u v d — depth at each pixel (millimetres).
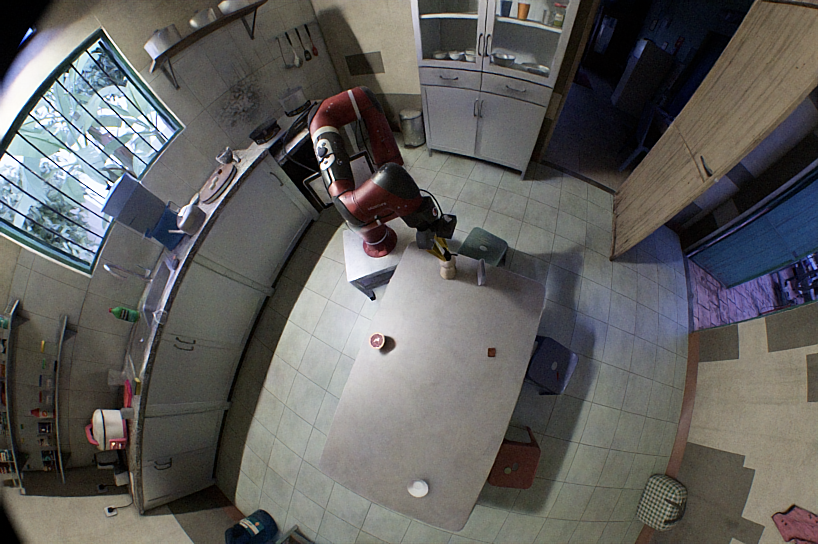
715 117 425
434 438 668
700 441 736
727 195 877
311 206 1493
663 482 753
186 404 696
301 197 1353
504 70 883
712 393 810
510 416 689
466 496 590
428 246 585
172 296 594
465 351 770
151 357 476
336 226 1592
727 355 783
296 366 1233
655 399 1092
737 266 1074
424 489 592
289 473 975
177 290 632
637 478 905
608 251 1487
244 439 1024
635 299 1350
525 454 839
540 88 909
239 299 1088
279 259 1361
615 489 902
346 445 652
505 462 831
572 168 1809
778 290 1229
